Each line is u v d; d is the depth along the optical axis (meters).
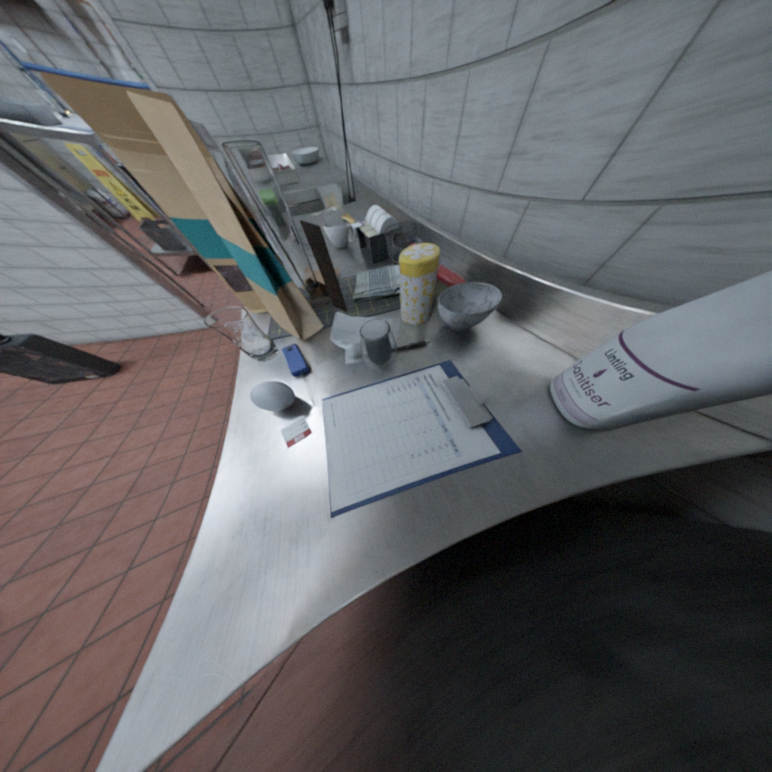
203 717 0.188
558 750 0.141
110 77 4.031
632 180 0.287
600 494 0.449
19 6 3.784
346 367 0.397
